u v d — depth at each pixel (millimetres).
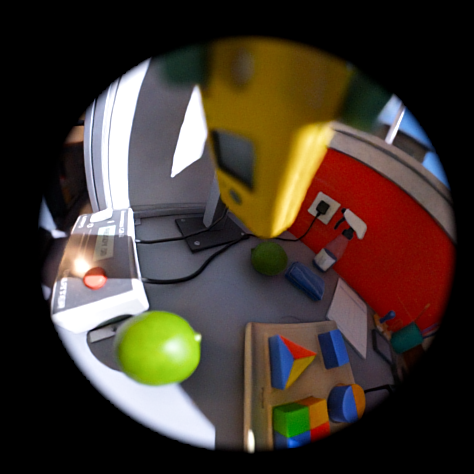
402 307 193
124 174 133
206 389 64
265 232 75
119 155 108
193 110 133
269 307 170
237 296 167
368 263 283
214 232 253
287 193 50
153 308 105
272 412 52
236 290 174
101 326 58
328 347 108
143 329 50
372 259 273
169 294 127
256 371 86
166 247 180
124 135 93
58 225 452
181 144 169
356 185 269
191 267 173
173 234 209
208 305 139
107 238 92
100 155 81
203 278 168
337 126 226
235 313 145
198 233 215
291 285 227
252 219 72
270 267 189
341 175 293
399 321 158
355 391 51
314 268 317
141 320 56
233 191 69
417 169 110
